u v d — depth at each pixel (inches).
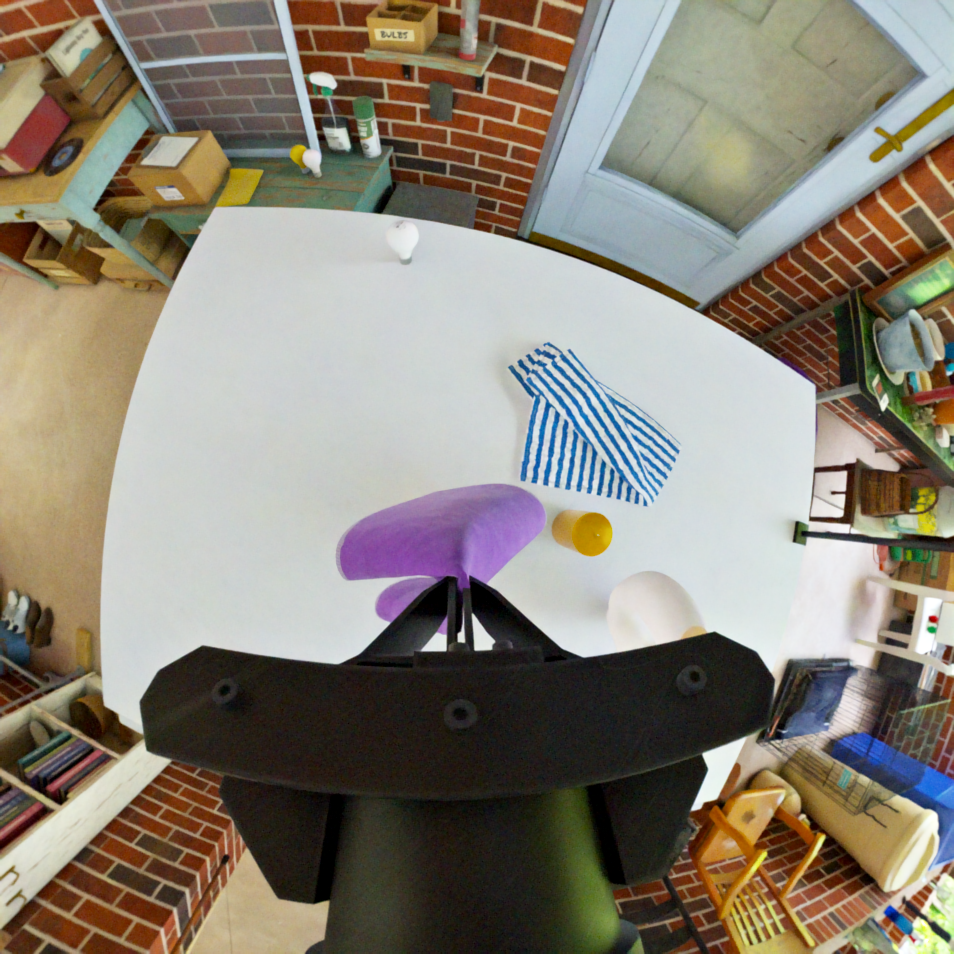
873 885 28.12
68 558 41.17
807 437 26.78
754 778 56.65
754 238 32.67
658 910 30.98
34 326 40.11
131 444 19.56
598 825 1.98
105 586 18.80
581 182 35.09
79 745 27.24
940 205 14.98
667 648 1.98
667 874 36.36
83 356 42.39
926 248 19.34
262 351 21.18
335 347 21.84
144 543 19.55
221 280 20.74
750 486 25.44
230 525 20.64
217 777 42.64
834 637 61.16
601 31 16.54
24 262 34.67
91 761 26.33
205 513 20.39
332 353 21.81
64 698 33.30
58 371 41.37
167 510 19.94
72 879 16.26
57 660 39.48
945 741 43.63
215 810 36.10
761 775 55.97
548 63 19.73
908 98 10.30
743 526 25.23
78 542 41.71
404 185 38.40
